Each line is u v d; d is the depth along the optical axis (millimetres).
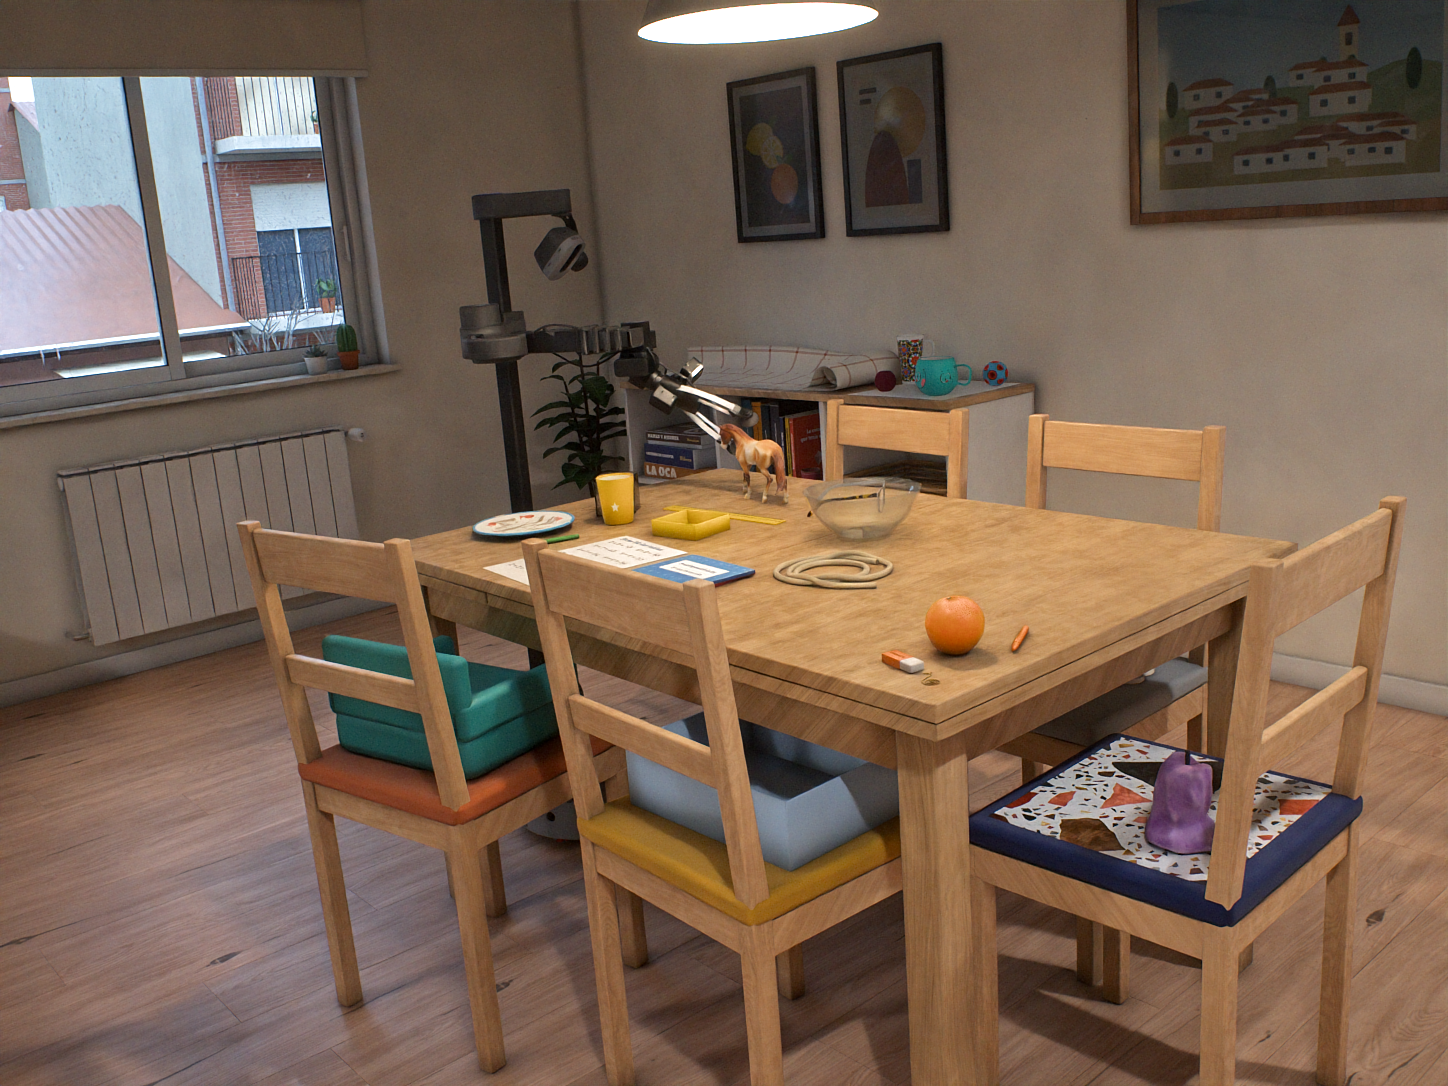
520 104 5146
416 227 4922
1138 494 3796
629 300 5386
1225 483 3584
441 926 2619
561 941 2531
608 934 2002
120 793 3404
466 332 2775
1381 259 3150
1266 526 3519
